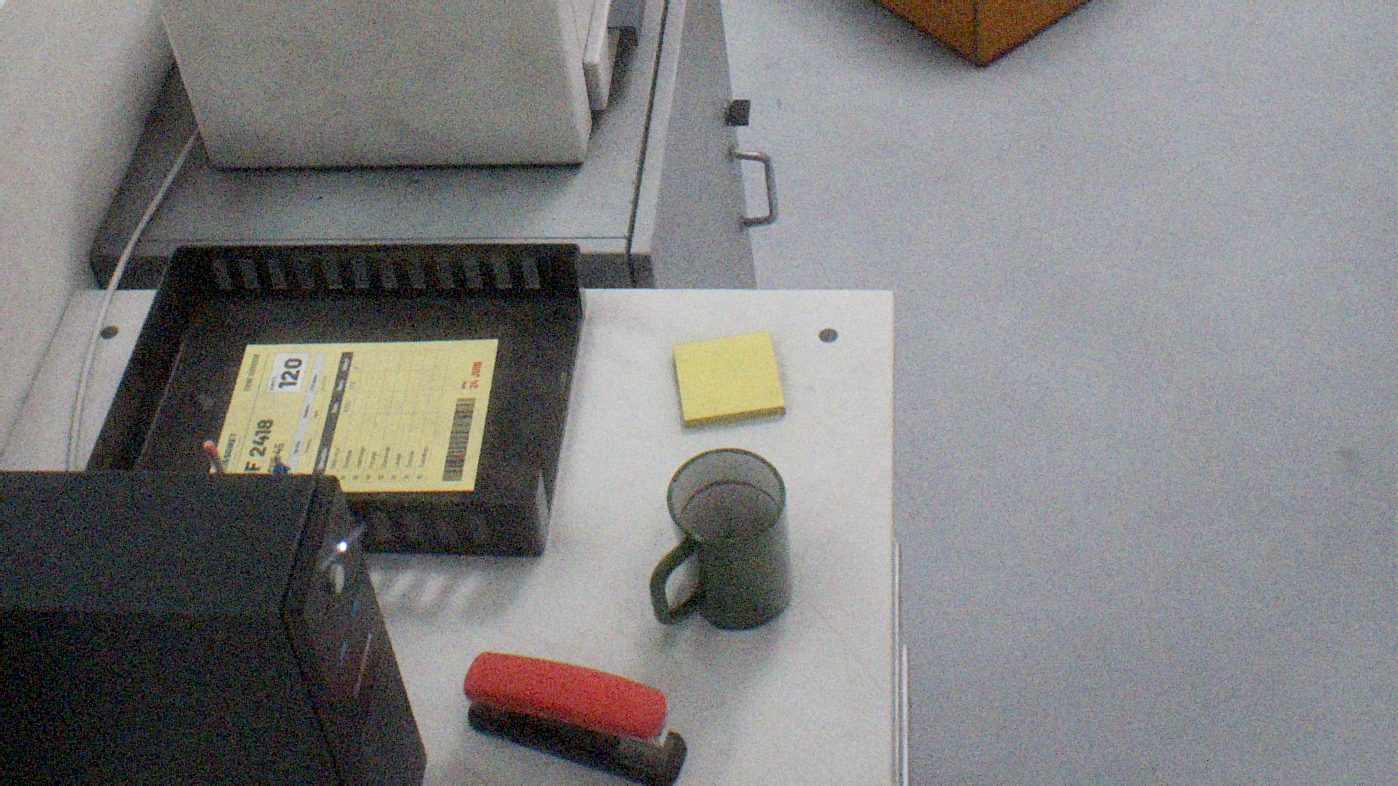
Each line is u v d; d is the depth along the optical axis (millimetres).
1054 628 2213
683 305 1646
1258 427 2380
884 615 1396
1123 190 2704
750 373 1566
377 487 1540
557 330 1640
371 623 1242
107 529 1181
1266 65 2853
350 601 1202
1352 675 2128
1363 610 2182
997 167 2772
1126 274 2589
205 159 1880
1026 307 2570
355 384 1627
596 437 1553
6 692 1204
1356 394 2397
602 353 1618
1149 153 2751
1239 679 2140
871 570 1425
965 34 2917
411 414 1593
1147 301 2550
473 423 1575
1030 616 2229
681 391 1562
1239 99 2807
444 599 1459
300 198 1818
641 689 1313
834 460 1503
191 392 1648
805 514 1469
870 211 2742
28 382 1694
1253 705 2116
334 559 1175
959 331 2555
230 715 1186
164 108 1949
